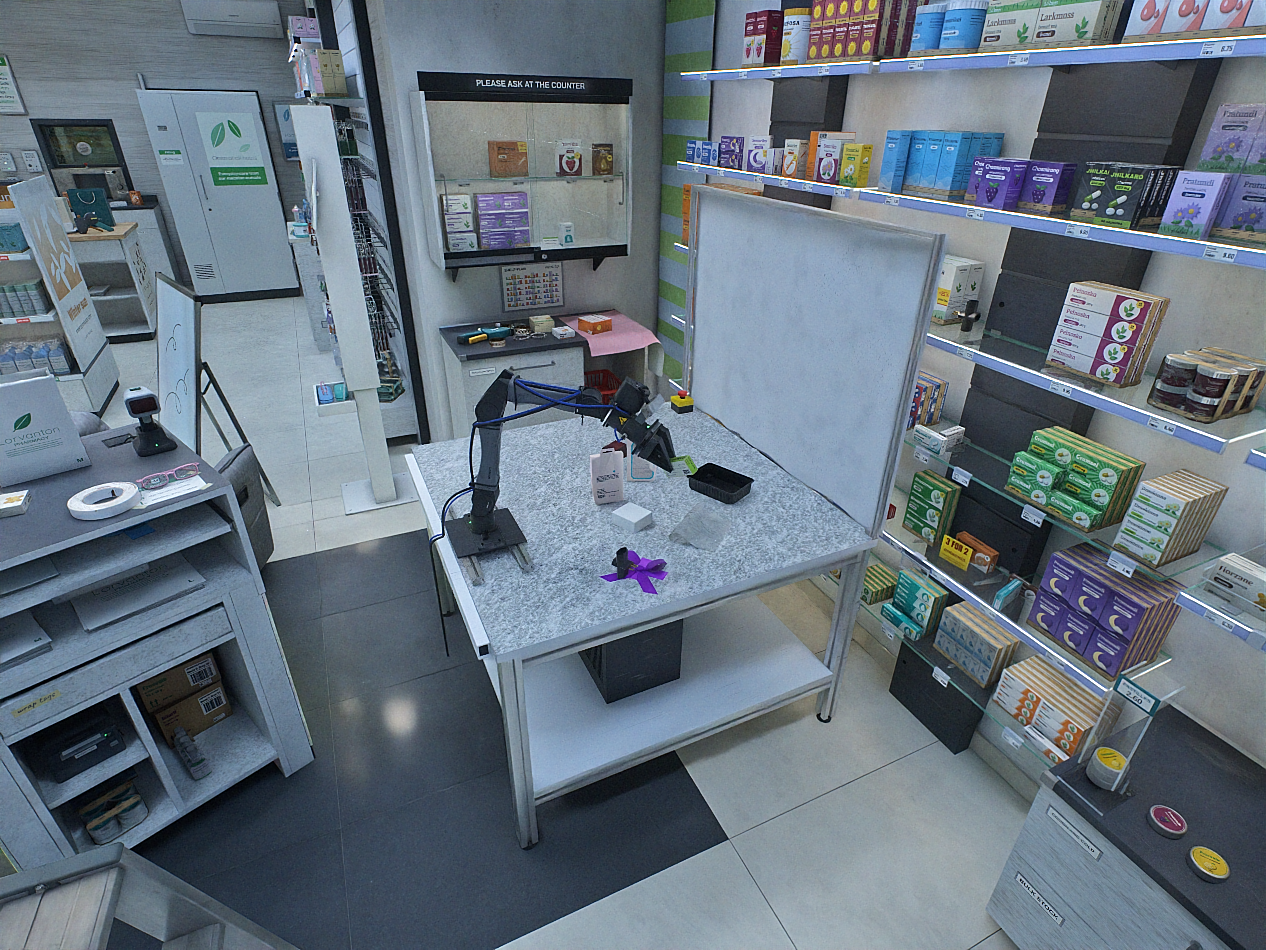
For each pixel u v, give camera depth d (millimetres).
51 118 6227
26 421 1624
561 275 3340
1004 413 1785
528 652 1550
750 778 2105
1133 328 1369
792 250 2066
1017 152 1699
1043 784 1457
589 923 1724
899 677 2361
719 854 1889
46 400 1640
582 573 1780
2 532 1469
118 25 6148
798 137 2295
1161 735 1532
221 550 1883
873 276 1789
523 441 2472
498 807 2004
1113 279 1478
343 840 1907
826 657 2195
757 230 2205
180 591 1691
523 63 2869
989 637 1869
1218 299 1379
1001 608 1728
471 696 2378
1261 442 1360
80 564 1545
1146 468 1567
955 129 1843
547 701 2059
